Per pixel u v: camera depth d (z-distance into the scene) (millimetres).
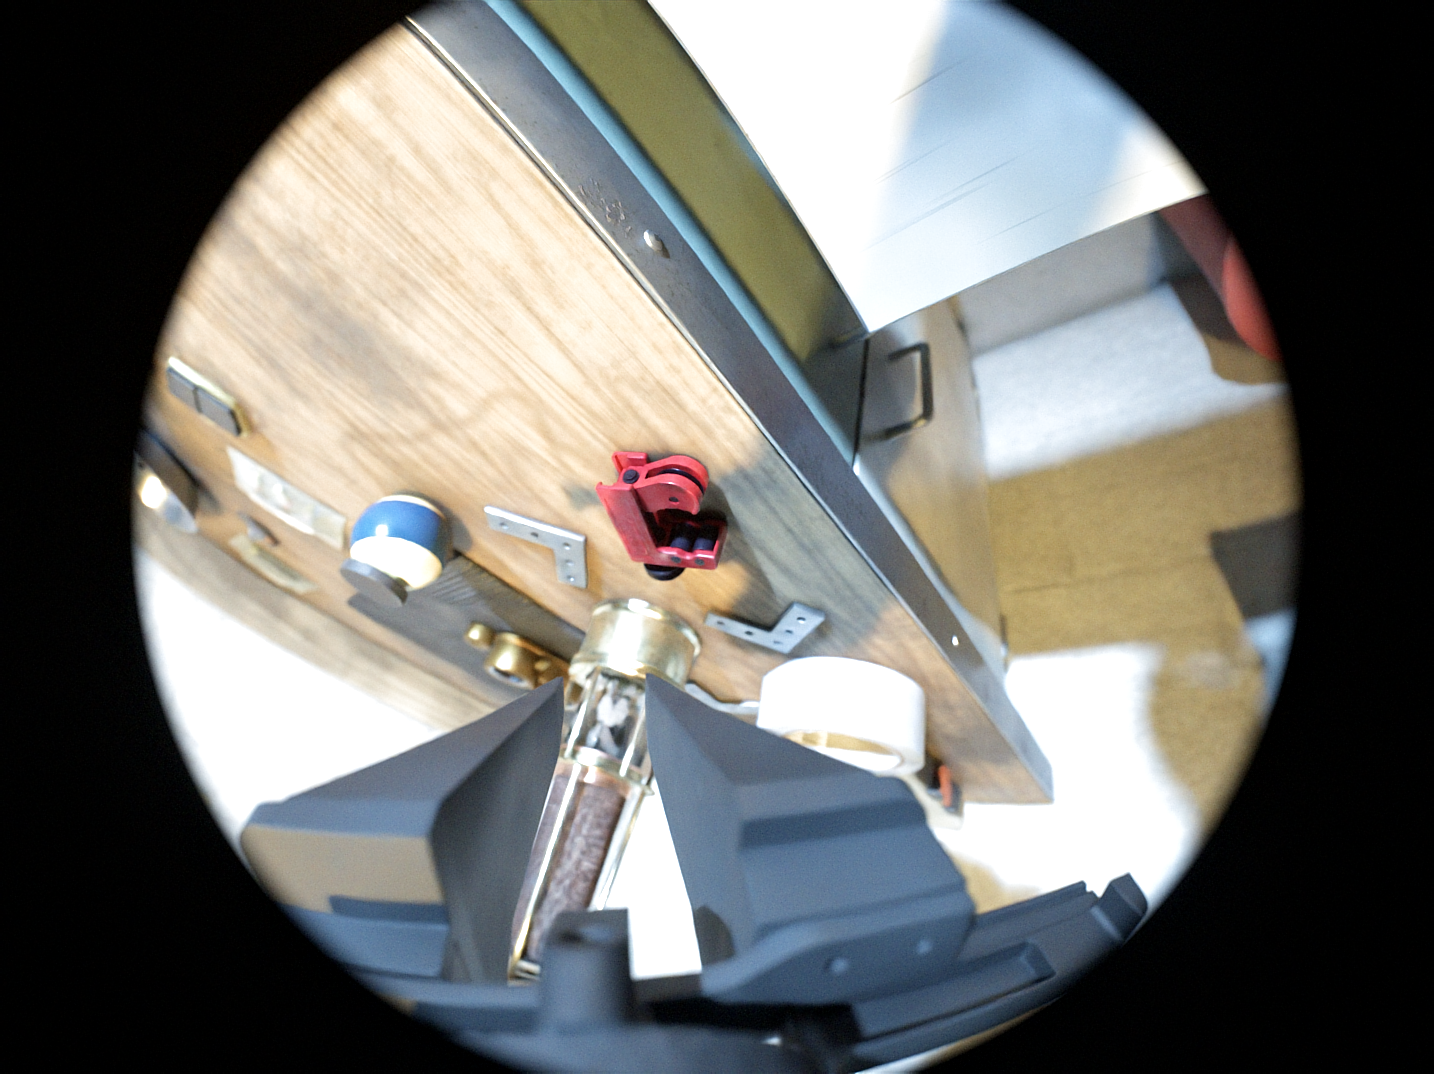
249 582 546
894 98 136
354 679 613
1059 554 700
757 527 245
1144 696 526
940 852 66
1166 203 132
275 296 199
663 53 286
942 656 303
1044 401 883
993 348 1053
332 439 278
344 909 58
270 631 552
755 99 145
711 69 141
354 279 183
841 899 59
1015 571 730
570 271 163
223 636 523
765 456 207
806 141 151
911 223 162
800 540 245
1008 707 397
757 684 405
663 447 217
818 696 320
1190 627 533
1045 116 127
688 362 180
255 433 296
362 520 271
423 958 55
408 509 278
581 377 198
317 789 61
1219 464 611
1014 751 399
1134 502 668
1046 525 740
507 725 95
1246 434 602
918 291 180
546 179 141
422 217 157
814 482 217
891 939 57
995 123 133
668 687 125
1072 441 796
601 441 224
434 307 187
